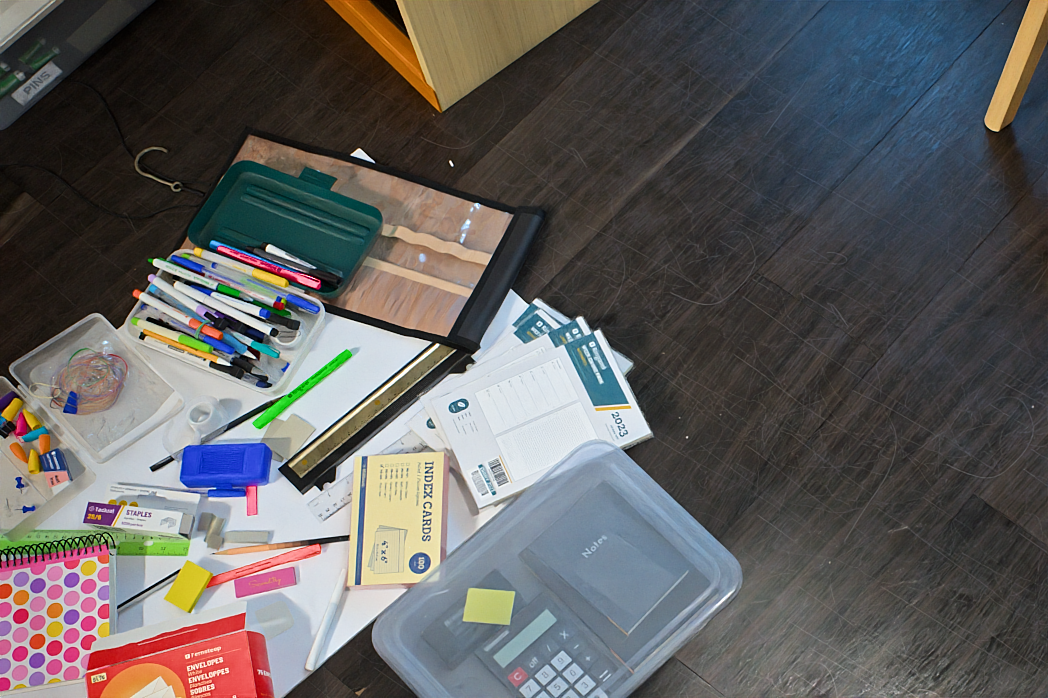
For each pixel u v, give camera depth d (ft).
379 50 6.403
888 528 5.565
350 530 5.578
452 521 5.585
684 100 6.323
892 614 5.436
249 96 6.368
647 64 6.399
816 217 6.090
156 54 6.461
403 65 6.262
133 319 5.824
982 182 6.142
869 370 5.822
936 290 5.950
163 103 6.361
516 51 6.377
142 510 5.493
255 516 5.606
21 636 5.356
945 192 6.126
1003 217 6.075
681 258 6.027
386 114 6.321
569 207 6.128
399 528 5.465
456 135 6.274
